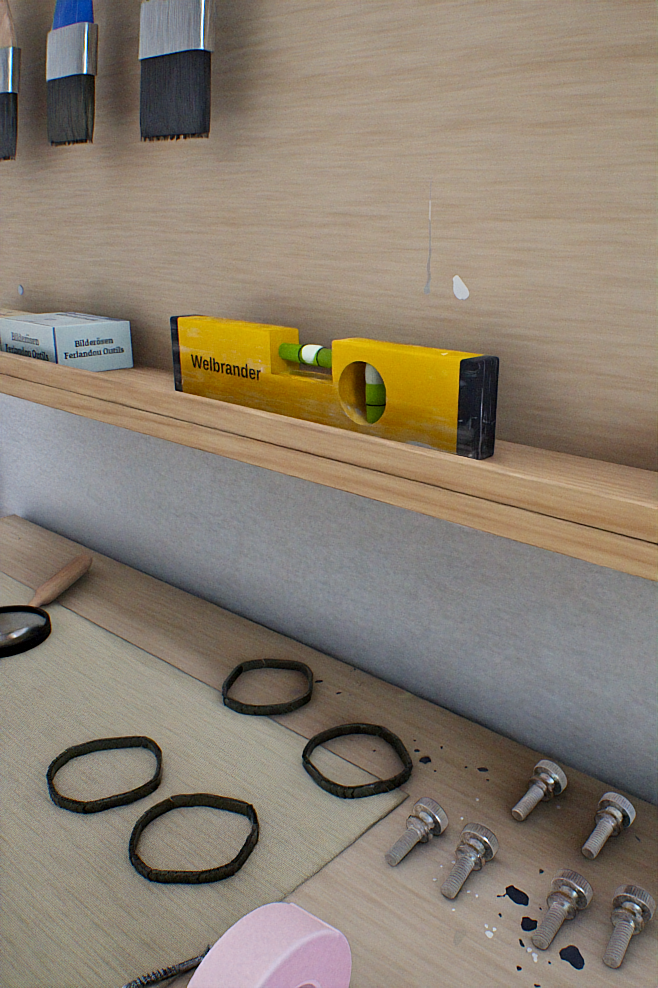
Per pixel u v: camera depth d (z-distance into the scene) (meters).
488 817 0.440
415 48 0.416
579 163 0.377
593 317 0.389
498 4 0.383
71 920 0.360
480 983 0.341
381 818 0.436
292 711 0.529
